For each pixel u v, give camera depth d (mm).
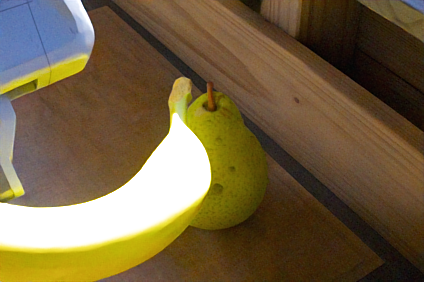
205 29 551
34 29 296
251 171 416
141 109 554
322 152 473
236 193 412
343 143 447
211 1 525
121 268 288
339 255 436
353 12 501
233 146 406
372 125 413
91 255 276
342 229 454
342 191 470
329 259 433
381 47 504
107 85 580
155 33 638
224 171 407
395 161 407
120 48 628
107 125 538
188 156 316
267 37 479
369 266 428
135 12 660
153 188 299
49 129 534
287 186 486
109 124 539
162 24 617
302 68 455
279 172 498
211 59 562
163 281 419
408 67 487
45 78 307
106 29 654
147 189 298
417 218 408
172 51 621
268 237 448
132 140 524
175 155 315
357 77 544
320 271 426
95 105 559
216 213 415
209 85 392
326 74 444
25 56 293
